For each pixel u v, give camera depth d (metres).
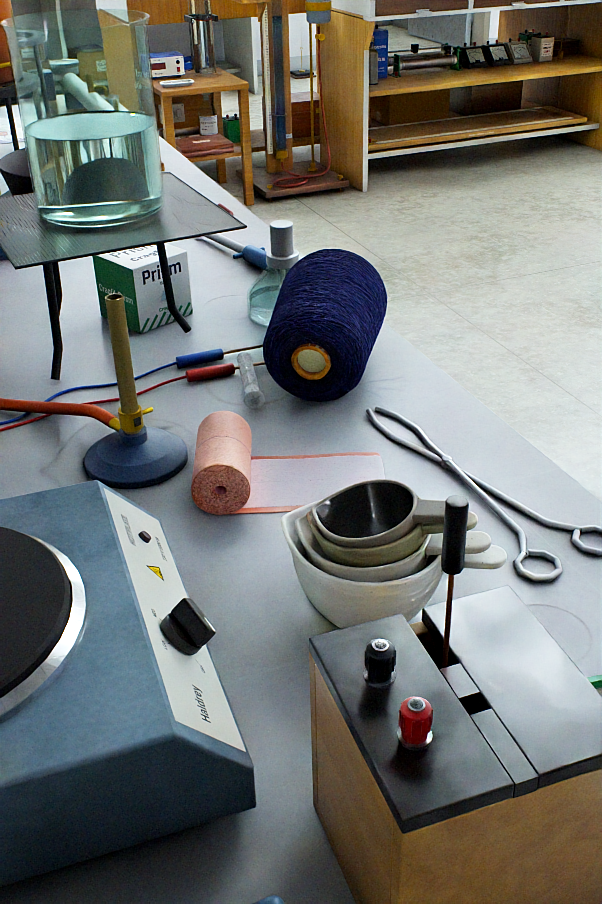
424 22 7.432
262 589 0.613
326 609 0.548
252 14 3.939
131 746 0.407
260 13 3.728
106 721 0.419
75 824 0.417
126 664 0.449
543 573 0.620
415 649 0.403
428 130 4.290
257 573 0.627
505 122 4.389
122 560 0.517
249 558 0.641
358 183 4.026
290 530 0.572
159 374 0.879
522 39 4.380
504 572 0.622
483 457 0.743
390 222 3.658
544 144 4.618
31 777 0.395
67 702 0.429
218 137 3.844
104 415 0.758
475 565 0.539
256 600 0.604
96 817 0.420
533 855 0.373
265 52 3.845
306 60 6.405
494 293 3.029
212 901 0.428
